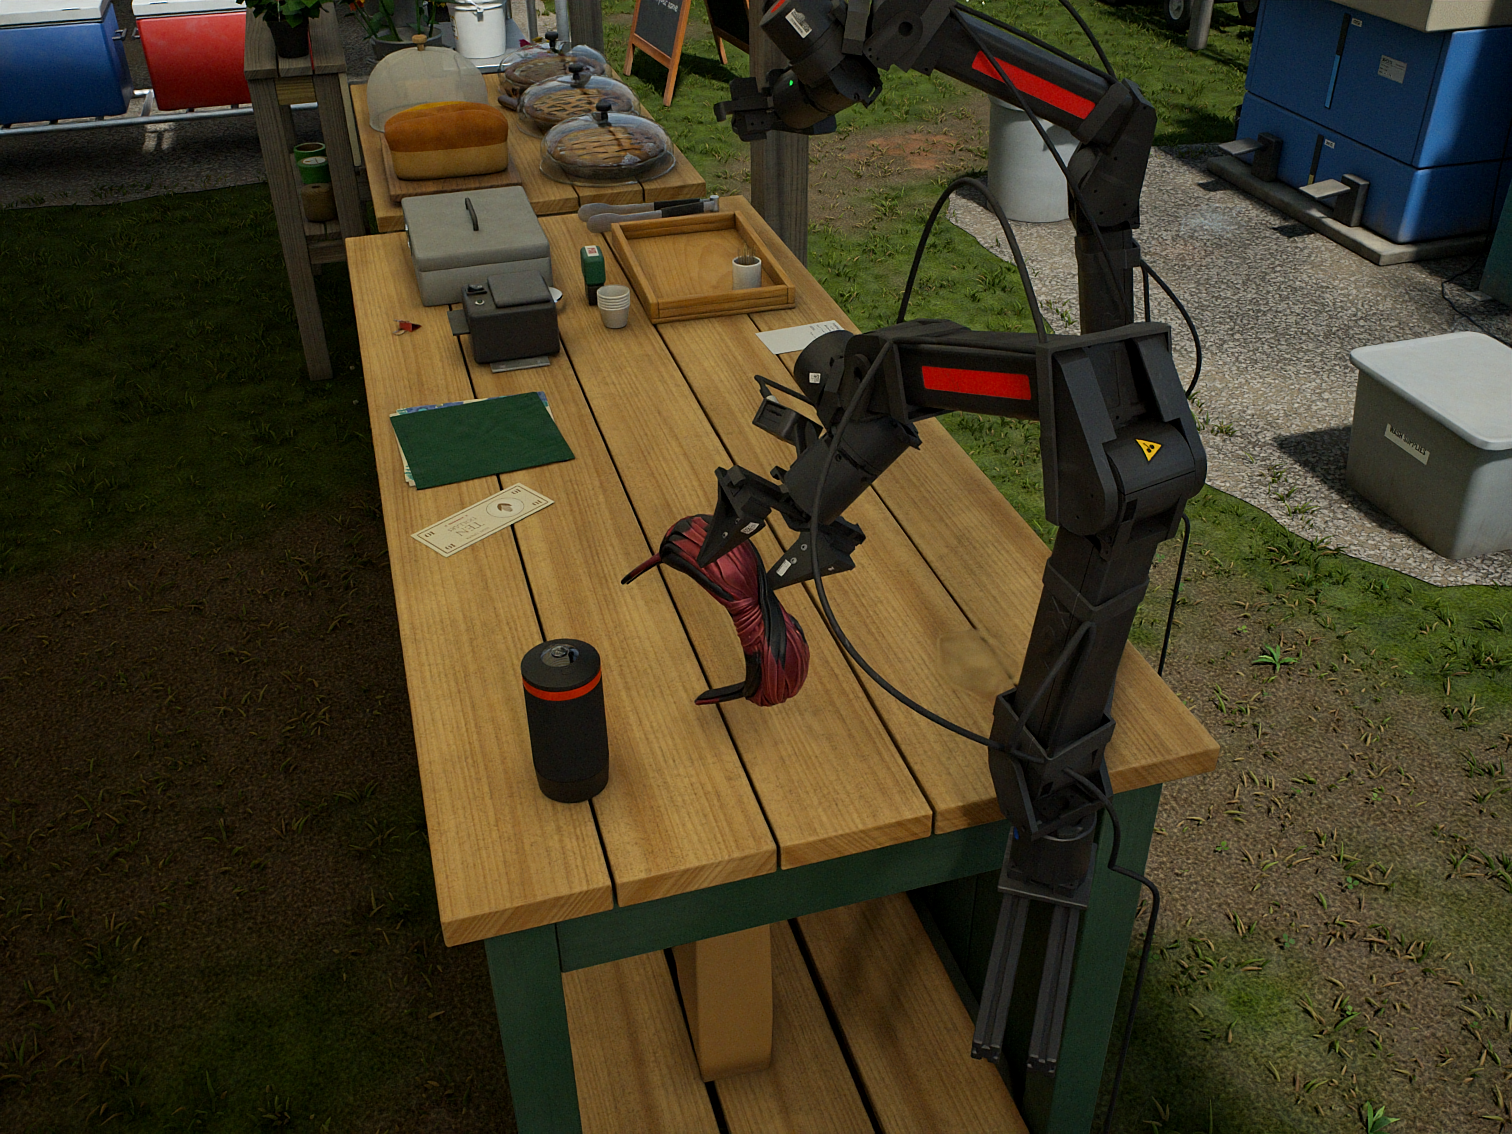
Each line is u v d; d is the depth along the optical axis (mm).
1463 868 2269
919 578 1471
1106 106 1273
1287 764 2481
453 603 1442
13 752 2543
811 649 1373
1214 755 1251
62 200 5047
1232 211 4830
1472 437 2818
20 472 3389
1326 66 4590
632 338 1985
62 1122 1906
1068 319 4059
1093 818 1053
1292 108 4790
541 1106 1291
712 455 1699
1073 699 968
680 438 1736
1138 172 1293
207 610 2909
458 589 1463
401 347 1964
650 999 1778
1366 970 2099
